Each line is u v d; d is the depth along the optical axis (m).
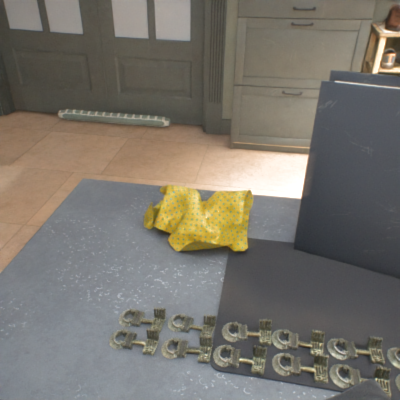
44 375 0.590
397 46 2.860
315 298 0.714
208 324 0.657
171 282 0.746
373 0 2.488
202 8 3.026
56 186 2.606
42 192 2.543
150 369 0.598
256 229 0.885
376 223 0.729
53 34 3.291
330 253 0.795
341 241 0.773
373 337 0.619
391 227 0.722
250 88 2.839
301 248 0.816
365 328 0.663
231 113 3.258
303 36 2.638
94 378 0.586
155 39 3.186
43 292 0.723
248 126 2.980
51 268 0.774
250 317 0.676
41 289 0.729
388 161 0.673
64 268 0.774
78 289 0.729
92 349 0.625
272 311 0.687
